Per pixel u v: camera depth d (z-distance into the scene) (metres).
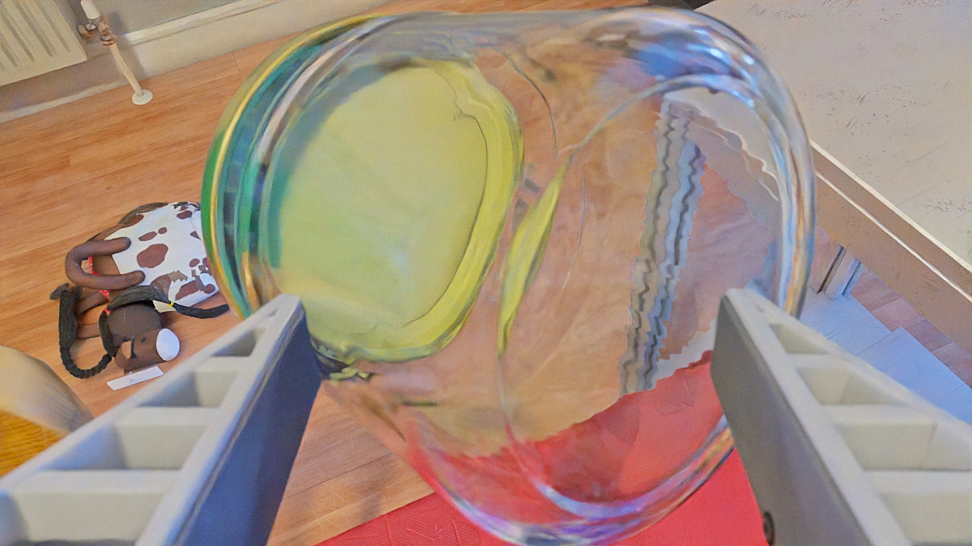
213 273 0.153
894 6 0.499
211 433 0.085
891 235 0.411
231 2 1.647
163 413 0.089
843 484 0.075
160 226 1.293
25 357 0.276
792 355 0.097
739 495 0.289
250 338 0.107
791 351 0.104
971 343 0.395
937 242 0.384
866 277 1.222
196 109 1.609
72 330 1.233
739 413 0.106
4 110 1.613
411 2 1.784
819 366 0.095
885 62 0.467
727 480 0.292
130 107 1.630
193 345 1.246
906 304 1.186
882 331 1.006
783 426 0.088
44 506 0.078
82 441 0.084
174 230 1.277
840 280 0.993
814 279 1.041
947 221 0.390
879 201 0.405
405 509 0.296
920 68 0.461
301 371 0.111
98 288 1.188
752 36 0.492
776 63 0.474
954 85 0.450
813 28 0.492
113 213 1.442
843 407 0.086
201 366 0.098
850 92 0.453
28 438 0.276
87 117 1.621
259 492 0.093
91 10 1.454
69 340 1.226
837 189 0.433
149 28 1.614
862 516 0.071
